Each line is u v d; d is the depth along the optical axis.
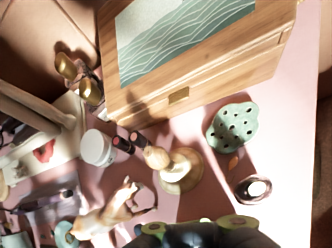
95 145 0.346
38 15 0.275
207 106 0.276
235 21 0.176
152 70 0.227
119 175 0.389
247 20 0.172
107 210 0.264
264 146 0.251
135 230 0.232
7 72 0.363
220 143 0.265
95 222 0.305
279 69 0.227
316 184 0.685
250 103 0.237
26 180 0.584
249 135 0.245
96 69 0.363
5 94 0.275
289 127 0.233
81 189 0.458
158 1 0.207
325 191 0.718
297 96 0.223
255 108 0.236
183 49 0.204
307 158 0.231
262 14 0.166
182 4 0.196
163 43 0.214
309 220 0.243
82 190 0.459
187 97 0.228
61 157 0.435
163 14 0.207
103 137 0.336
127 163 0.372
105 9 0.242
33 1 0.257
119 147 0.315
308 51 0.211
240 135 0.250
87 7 0.274
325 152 0.695
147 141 0.313
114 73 0.255
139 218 0.386
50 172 0.511
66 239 0.512
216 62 0.193
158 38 0.215
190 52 0.202
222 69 0.204
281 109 0.234
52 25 0.291
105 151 0.347
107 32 0.247
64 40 0.318
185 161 0.265
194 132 0.293
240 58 0.191
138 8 0.220
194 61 0.201
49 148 0.426
